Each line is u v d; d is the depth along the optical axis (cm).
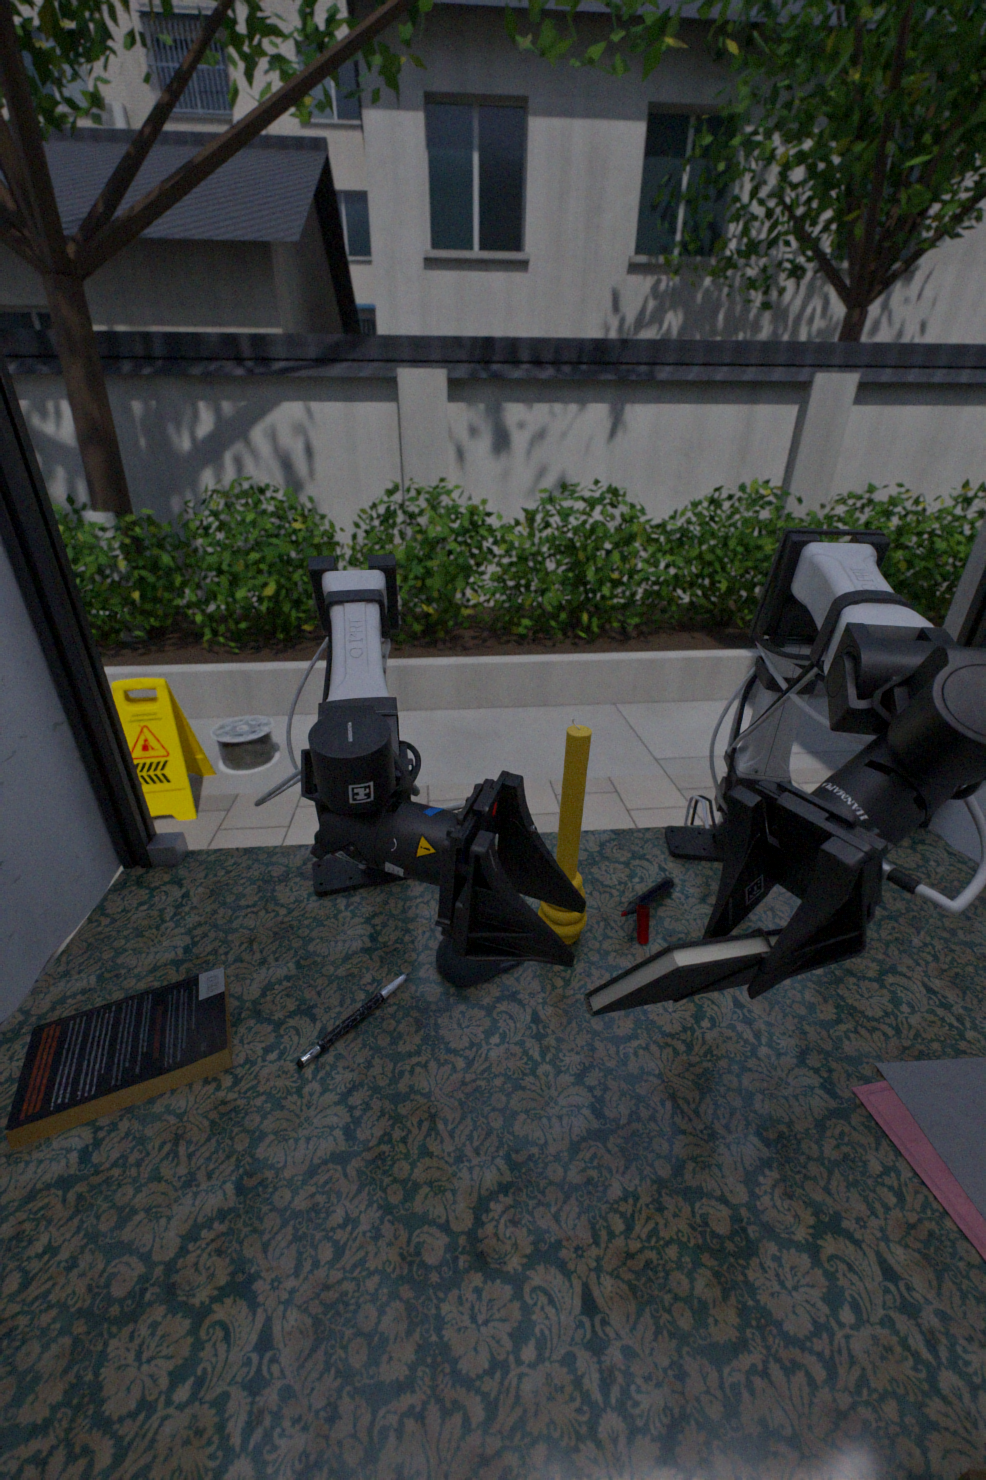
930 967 65.0
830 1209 44.1
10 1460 33.1
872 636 43.4
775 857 39.3
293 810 251.0
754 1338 37.6
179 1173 46.3
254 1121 50.0
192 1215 43.8
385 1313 38.7
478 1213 43.9
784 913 72.8
